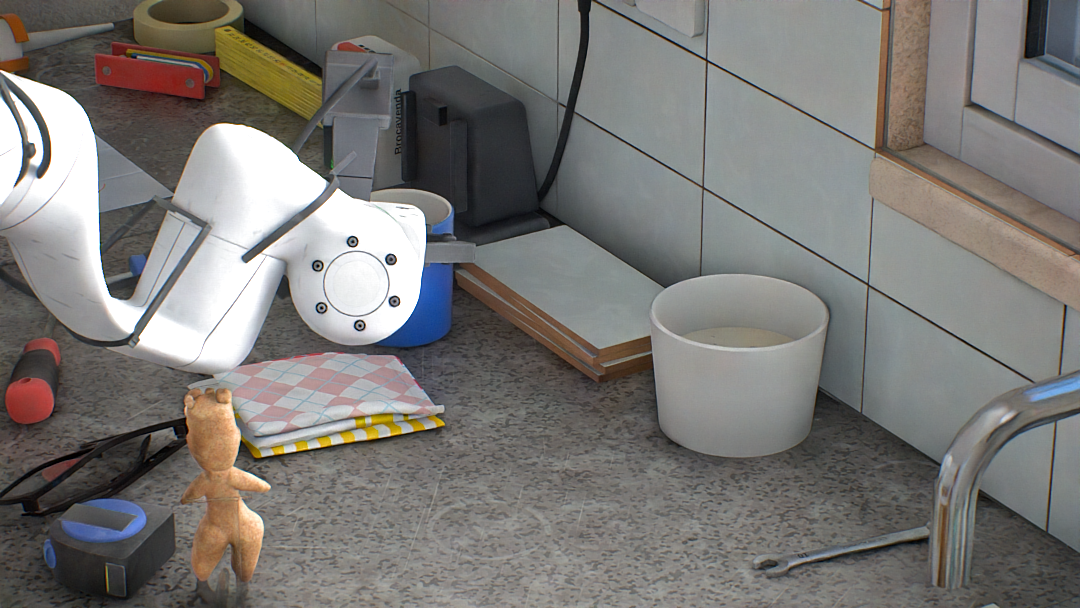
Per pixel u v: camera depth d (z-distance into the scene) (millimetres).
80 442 2227
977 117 2146
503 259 2442
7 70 2838
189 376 2321
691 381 2194
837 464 2205
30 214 1719
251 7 2972
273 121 2766
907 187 2149
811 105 2237
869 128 2184
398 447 2223
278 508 2143
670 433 2235
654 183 2437
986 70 2133
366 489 2168
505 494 2163
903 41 2162
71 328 1803
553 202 2574
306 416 2215
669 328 2264
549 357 2353
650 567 2075
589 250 2458
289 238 1833
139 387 2304
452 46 2659
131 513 2057
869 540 2099
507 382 2315
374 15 2766
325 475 2186
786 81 2256
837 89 2206
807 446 2229
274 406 2250
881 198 2177
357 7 2789
